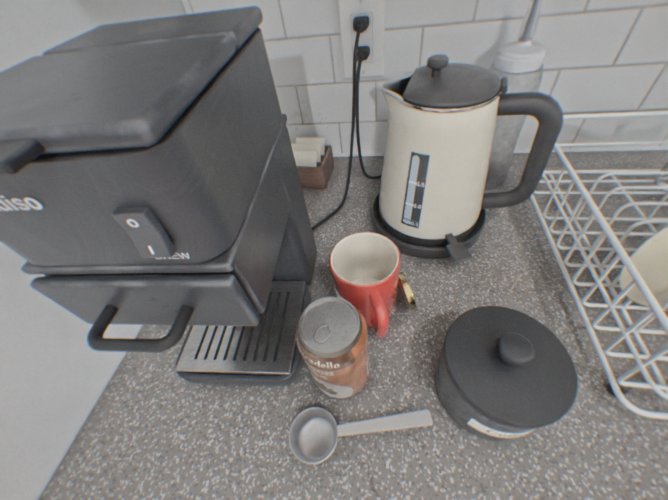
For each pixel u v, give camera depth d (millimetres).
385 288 332
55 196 148
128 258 183
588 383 323
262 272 237
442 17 461
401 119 353
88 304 220
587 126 552
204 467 310
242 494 292
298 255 379
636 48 458
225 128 182
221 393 357
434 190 382
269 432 324
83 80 160
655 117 526
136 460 320
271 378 332
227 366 342
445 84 330
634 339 347
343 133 627
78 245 177
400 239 467
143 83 146
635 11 427
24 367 294
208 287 191
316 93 572
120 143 123
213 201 168
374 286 320
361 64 462
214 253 182
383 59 499
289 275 410
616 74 486
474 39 477
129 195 144
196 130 152
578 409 308
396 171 398
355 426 297
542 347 271
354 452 304
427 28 474
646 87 494
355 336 256
